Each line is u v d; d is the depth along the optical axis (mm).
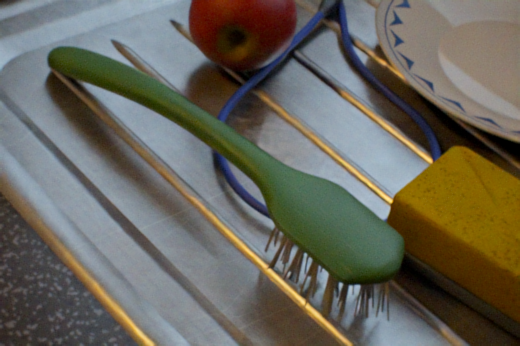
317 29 734
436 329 547
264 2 641
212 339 515
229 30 647
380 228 538
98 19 702
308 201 541
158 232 571
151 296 529
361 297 535
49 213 558
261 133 644
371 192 619
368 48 721
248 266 563
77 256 539
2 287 522
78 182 581
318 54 712
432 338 543
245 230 582
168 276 540
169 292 533
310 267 537
